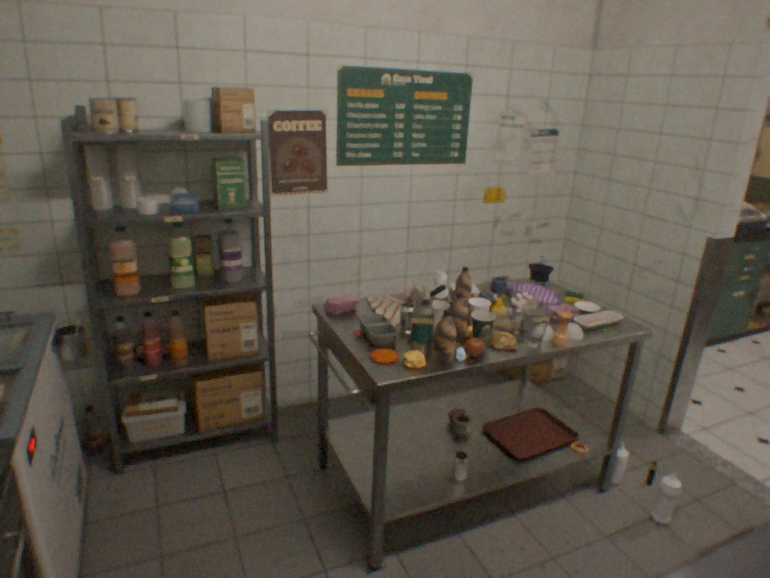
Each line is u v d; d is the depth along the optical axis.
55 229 2.382
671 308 2.927
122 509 2.360
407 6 2.687
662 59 2.803
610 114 3.165
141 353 2.594
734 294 4.042
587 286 3.493
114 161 2.389
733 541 0.415
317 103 2.671
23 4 2.062
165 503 2.410
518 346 2.089
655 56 2.839
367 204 2.966
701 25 2.580
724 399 3.456
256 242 2.748
